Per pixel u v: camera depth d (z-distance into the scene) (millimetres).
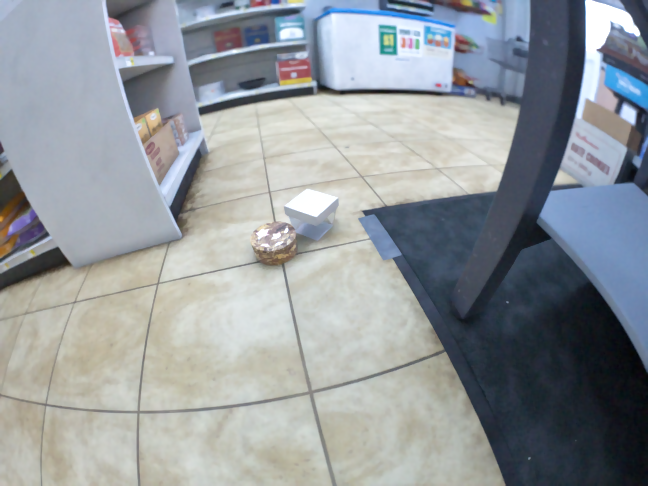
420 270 500
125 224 568
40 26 144
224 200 773
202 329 444
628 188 330
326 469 268
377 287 487
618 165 537
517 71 2031
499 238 280
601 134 577
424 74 1938
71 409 300
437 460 256
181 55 776
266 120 1490
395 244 564
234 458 281
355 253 558
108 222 547
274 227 573
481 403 300
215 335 434
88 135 386
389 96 1972
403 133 1142
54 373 350
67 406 302
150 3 547
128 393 345
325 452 287
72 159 403
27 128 292
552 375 293
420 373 356
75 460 226
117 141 424
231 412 333
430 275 489
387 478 250
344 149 999
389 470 258
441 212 638
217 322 454
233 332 437
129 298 507
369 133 1146
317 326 437
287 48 2061
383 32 1612
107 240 581
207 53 1903
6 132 258
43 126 314
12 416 234
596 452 154
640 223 222
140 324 454
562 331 345
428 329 410
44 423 258
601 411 203
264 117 1564
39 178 387
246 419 326
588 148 687
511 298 423
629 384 201
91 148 408
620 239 200
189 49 1814
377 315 442
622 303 135
